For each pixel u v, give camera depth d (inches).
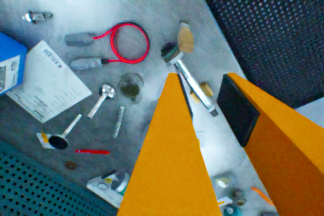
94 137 20.61
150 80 15.76
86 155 22.70
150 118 18.30
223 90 3.30
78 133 20.43
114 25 13.30
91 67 14.76
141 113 18.00
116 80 16.02
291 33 43.89
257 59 48.25
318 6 40.56
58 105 18.20
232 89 2.93
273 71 49.85
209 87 15.68
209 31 13.04
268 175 2.16
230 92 3.01
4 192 20.00
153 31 13.34
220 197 26.09
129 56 14.62
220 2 41.55
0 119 20.08
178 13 12.51
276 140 2.01
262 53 47.57
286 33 43.99
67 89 16.96
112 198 28.42
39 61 15.48
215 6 41.77
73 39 13.20
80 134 20.50
